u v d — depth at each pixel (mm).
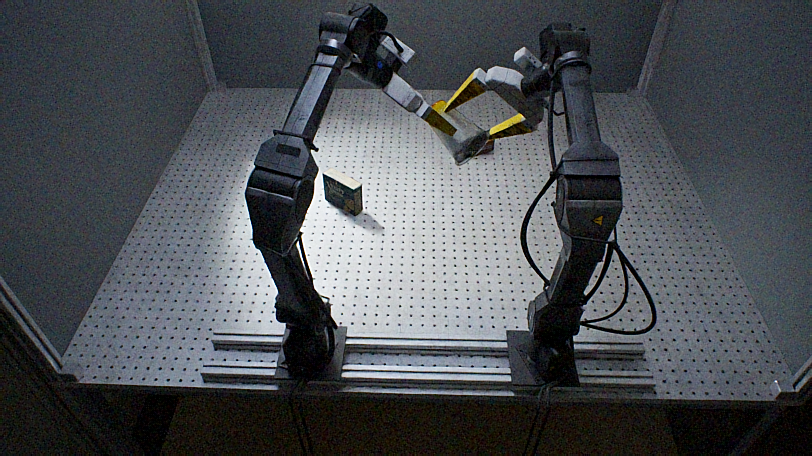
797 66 1105
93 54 1232
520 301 1246
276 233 820
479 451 1575
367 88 1914
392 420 1644
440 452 1573
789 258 1122
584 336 1177
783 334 1136
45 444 1531
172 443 1594
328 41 854
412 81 1891
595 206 788
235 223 1434
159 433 1858
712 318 1208
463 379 1070
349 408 1673
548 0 1687
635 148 1661
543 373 1048
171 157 1641
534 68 1053
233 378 1095
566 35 899
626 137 1703
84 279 1218
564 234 819
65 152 1142
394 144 1681
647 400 1075
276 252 830
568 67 885
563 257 855
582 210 790
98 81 1254
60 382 1103
